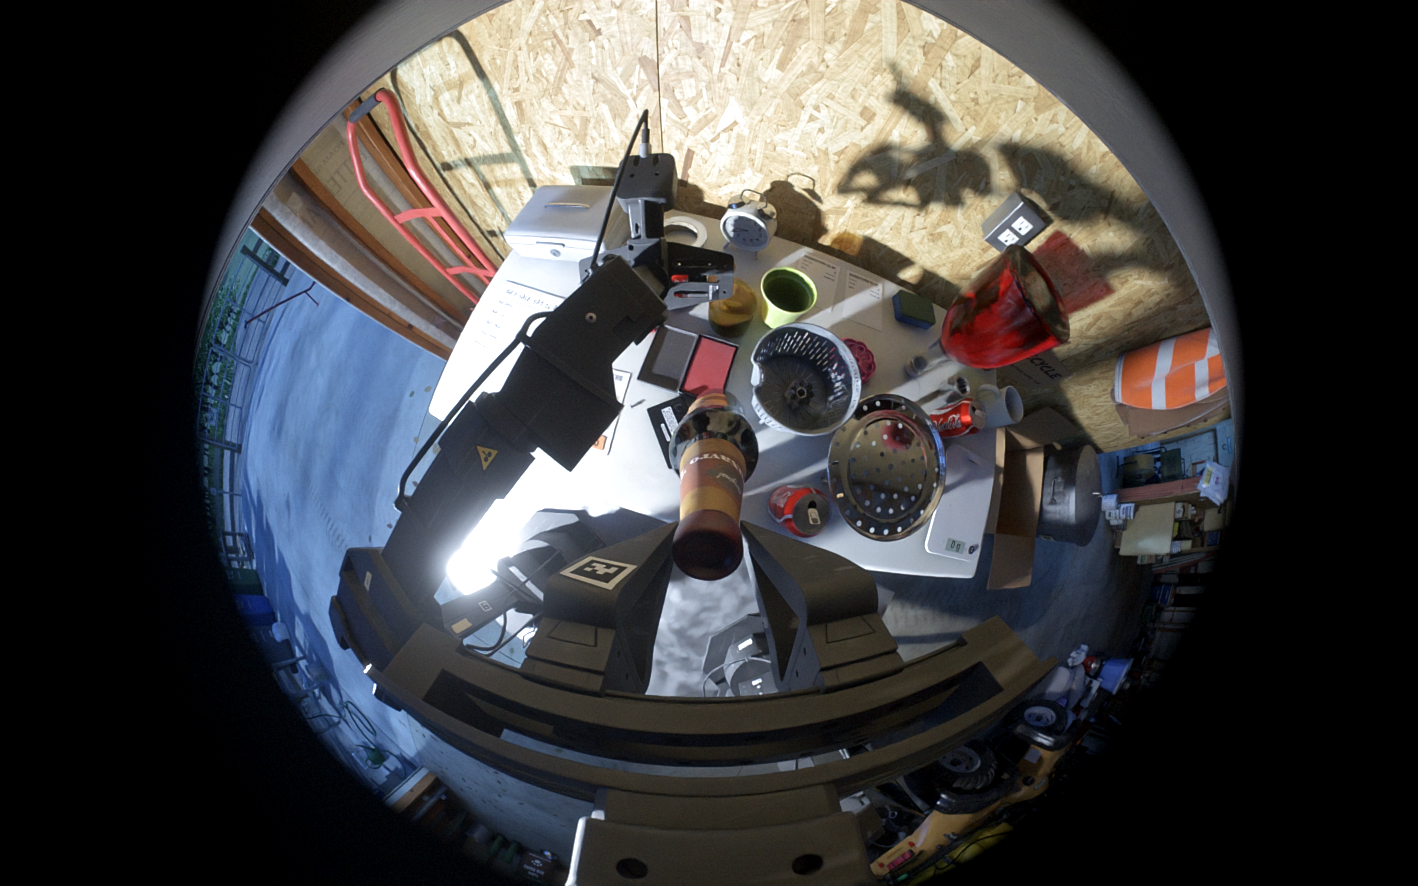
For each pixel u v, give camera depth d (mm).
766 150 416
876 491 409
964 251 441
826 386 493
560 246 464
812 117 328
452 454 120
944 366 535
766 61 253
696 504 118
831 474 411
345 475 925
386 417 1066
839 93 272
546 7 140
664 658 441
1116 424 533
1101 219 170
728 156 449
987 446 499
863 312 545
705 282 266
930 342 546
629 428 457
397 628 75
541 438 139
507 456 125
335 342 1117
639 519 510
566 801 527
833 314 538
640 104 361
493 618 234
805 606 57
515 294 500
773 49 230
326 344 1100
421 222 691
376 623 72
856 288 559
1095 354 408
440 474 118
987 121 195
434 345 946
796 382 468
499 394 125
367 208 418
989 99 161
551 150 476
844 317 537
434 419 1105
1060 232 261
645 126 175
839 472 413
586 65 276
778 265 557
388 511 942
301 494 762
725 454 165
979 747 491
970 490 453
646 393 473
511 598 282
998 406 438
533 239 459
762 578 101
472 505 117
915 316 520
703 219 575
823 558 76
